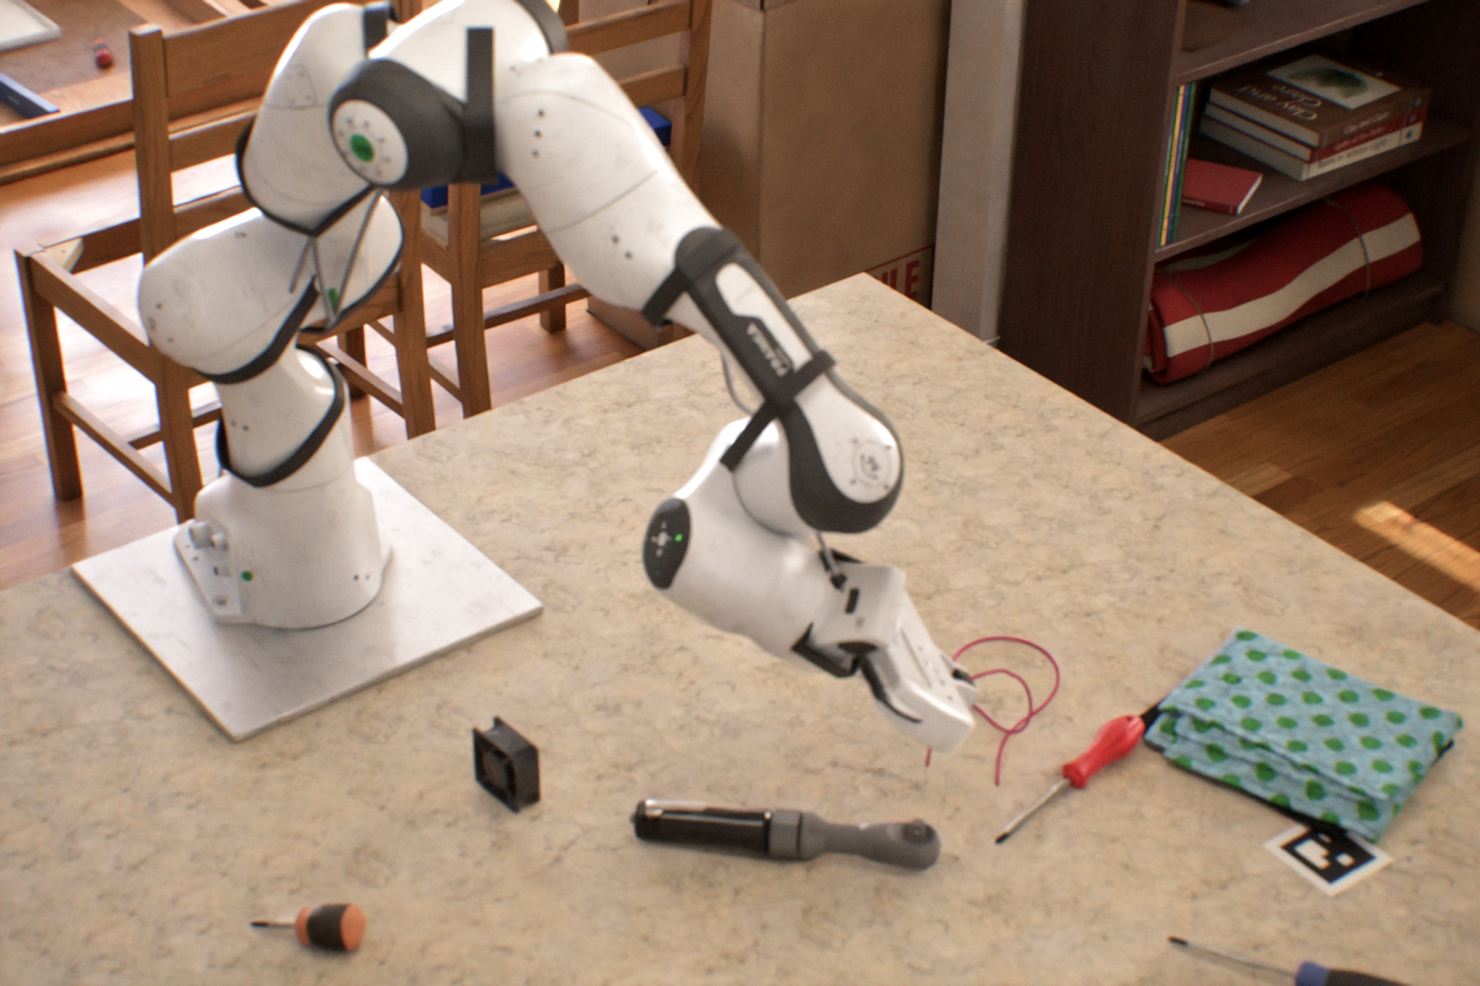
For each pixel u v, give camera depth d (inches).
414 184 71.76
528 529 94.63
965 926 76.45
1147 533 95.00
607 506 96.06
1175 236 148.26
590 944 75.54
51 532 146.96
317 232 78.14
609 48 138.62
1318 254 162.03
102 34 208.48
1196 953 75.58
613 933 75.97
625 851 79.15
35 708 84.93
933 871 78.56
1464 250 168.09
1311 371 164.76
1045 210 152.50
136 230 145.06
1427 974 74.96
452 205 139.01
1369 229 164.46
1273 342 161.41
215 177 187.66
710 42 148.57
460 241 139.77
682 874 78.27
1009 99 151.48
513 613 89.36
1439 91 163.70
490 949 75.30
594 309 169.68
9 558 144.62
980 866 78.79
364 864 78.46
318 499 86.46
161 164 123.72
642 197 71.30
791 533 75.11
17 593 90.62
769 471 72.89
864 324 108.59
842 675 75.18
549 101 70.49
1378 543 147.95
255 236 81.29
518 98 70.83
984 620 90.05
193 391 160.95
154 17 211.76
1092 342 153.03
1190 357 155.22
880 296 110.78
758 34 144.82
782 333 71.49
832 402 71.77
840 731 84.48
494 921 76.34
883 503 72.23
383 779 82.00
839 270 157.81
